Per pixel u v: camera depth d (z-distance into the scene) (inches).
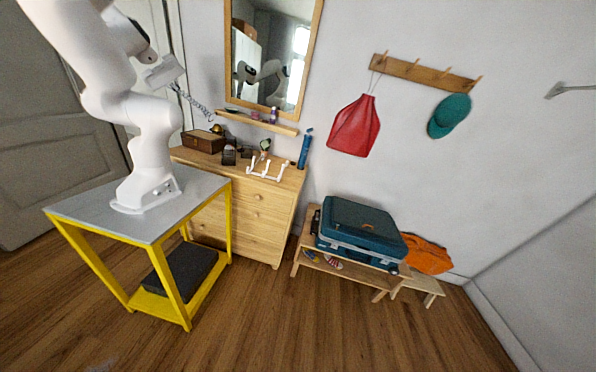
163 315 33.21
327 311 45.61
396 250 35.36
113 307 35.82
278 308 43.40
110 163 58.37
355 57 35.62
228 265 49.85
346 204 43.85
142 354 31.28
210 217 44.34
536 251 47.90
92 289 37.48
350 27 33.33
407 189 48.90
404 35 32.51
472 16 29.62
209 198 28.15
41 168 41.62
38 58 37.53
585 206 41.62
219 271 43.14
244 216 41.72
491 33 30.25
